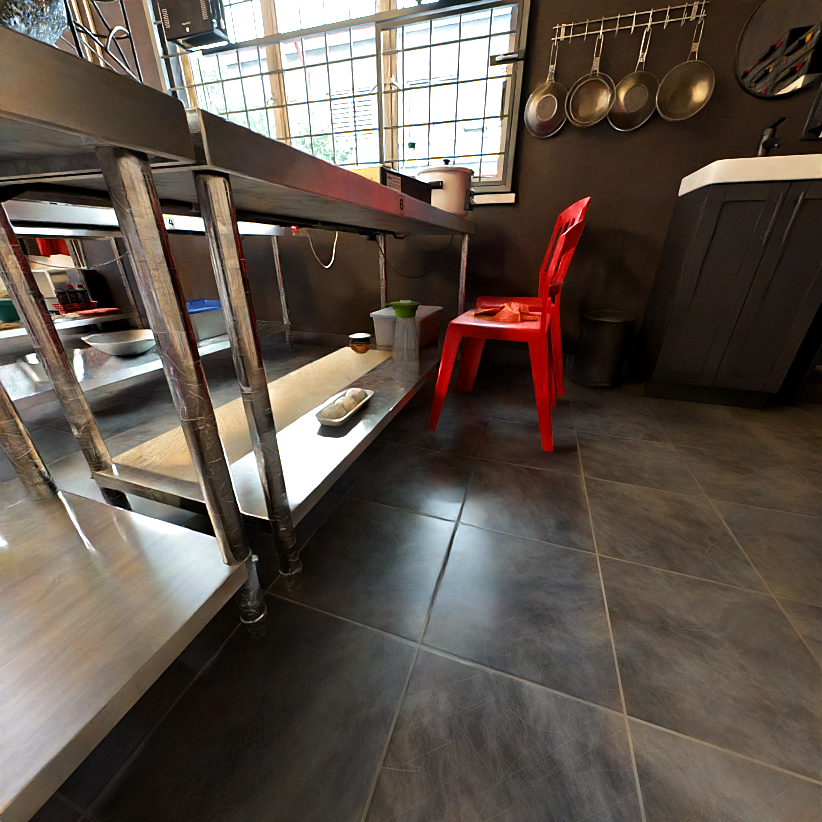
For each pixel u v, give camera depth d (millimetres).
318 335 2644
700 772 492
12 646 448
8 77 242
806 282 1381
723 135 1564
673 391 1722
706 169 1385
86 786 476
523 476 1139
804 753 512
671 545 874
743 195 1333
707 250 1437
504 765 498
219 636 661
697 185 1453
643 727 538
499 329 1208
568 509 994
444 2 1642
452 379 1999
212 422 475
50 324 682
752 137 1539
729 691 583
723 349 1548
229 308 494
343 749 513
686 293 1510
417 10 1684
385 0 1808
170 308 400
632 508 1000
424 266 2202
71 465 1181
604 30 1544
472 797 468
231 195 454
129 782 479
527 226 1940
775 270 1396
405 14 1704
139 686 428
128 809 456
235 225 465
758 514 980
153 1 2084
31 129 335
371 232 1812
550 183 1831
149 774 487
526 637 663
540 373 1207
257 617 630
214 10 1918
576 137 1725
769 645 652
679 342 1597
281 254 2480
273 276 2571
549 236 1926
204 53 2062
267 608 714
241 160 429
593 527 930
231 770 491
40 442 1319
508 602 729
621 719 548
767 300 1440
